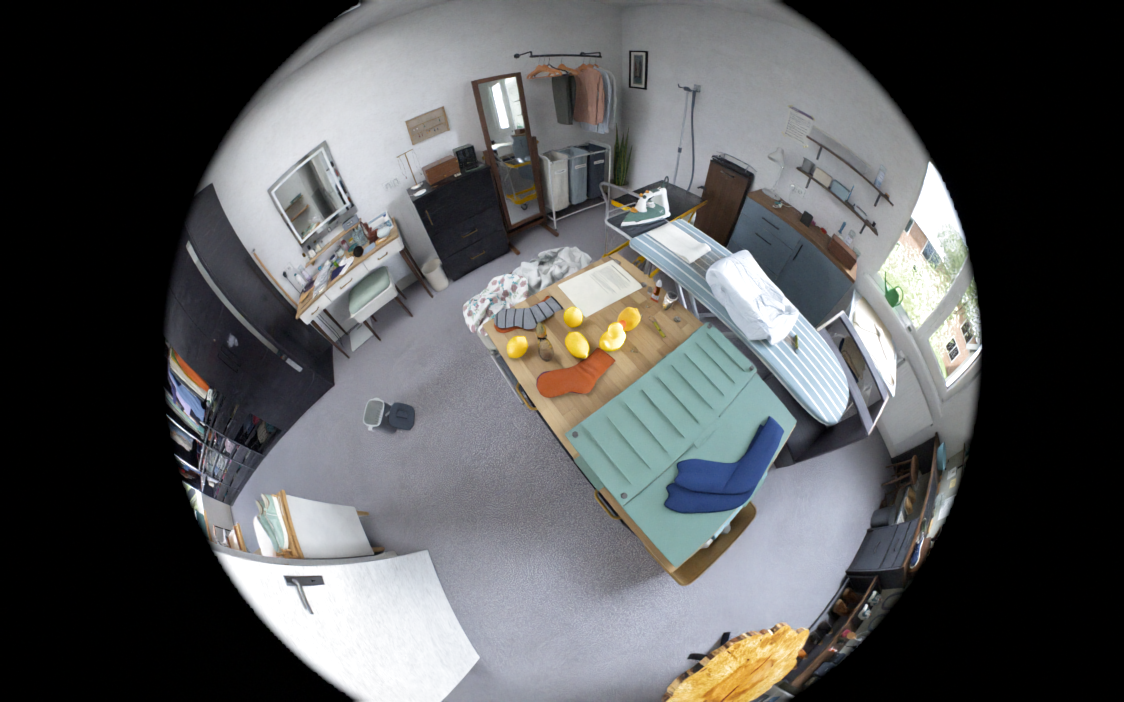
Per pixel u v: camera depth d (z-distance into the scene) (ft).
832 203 3.223
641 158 7.699
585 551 3.782
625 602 3.163
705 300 2.711
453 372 5.719
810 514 3.371
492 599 3.226
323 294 4.264
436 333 6.314
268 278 3.348
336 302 5.775
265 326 3.026
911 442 2.255
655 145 6.804
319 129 2.065
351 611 1.080
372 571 2.009
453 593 3.219
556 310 2.769
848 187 2.511
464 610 3.020
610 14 2.693
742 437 1.981
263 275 3.087
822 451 2.868
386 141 3.723
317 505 2.531
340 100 1.875
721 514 1.664
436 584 3.167
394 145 3.961
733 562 3.279
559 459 4.699
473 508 4.218
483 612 3.039
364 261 4.646
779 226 4.207
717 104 3.985
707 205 6.486
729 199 5.695
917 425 1.968
